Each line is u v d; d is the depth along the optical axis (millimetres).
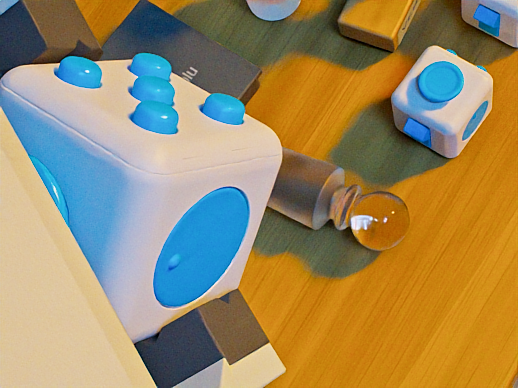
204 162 149
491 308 459
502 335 455
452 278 466
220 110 158
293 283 478
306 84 510
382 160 490
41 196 121
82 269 120
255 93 513
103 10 543
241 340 159
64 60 155
